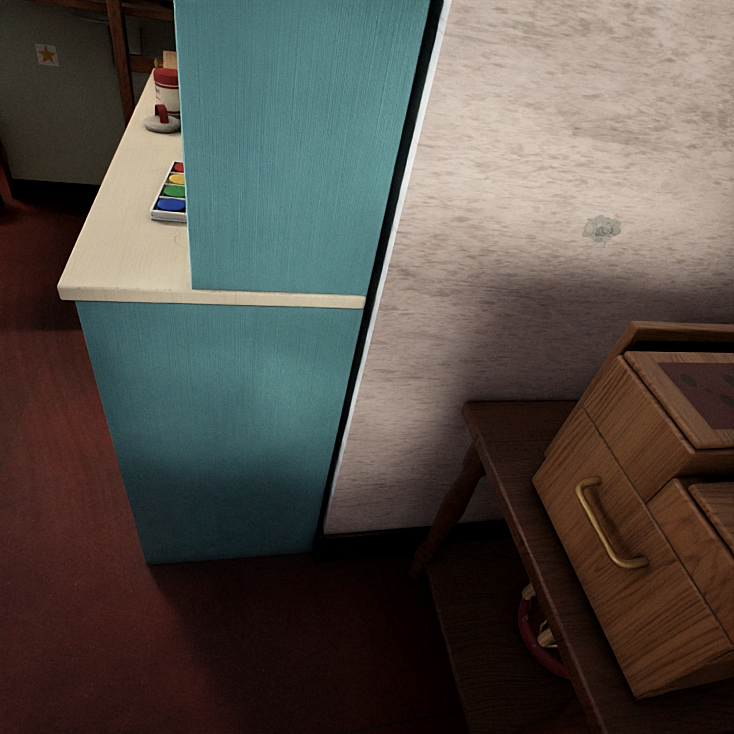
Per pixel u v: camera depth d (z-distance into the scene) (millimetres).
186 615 926
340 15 404
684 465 421
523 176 522
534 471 667
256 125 452
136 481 786
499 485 644
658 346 519
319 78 434
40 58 1579
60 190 1921
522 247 586
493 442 693
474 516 1051
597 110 485
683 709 478
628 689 483
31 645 846
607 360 547
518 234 572
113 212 651
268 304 592
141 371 631
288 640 926
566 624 521
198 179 477
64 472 1091
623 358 493
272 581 1000
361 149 485
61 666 832
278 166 482
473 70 440
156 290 552
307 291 591
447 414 786
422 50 464
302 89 438
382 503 944
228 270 553
